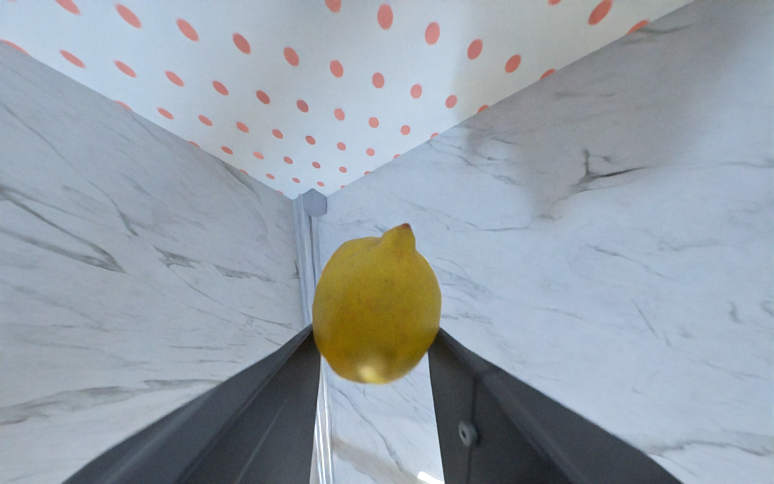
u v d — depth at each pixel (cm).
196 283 23.7
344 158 23.6
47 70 14.3
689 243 13.0
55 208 15.6
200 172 22.5
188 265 22.9
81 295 17.3
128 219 18.8
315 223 33.1
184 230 22.1
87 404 18.4
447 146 20.1
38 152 14.6
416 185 22.7
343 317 5.5
